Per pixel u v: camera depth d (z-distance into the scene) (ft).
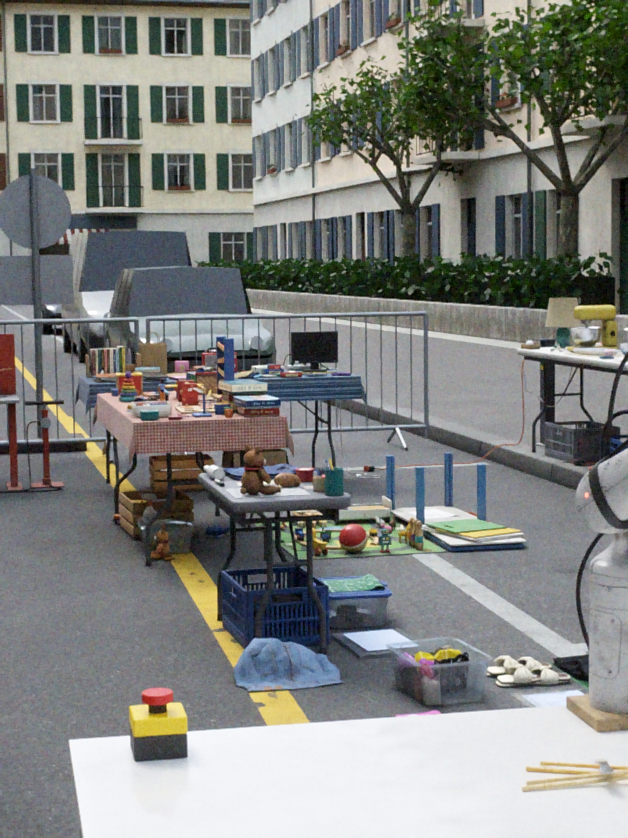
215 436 25.516
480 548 27.001
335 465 35.155
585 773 6.301
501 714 7.166
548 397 38.521
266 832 5.718
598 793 6.089
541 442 38.838
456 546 27.016
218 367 29.768
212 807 5.989
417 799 6.048
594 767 6.322
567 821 5.790
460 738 6.814
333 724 7.045
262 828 5.759
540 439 38.896
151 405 25.868
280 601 21.029
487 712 7.201
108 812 5.949
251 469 19.689
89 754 6.659
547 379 38.472
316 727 7.003
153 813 5.932
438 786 6.195
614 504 6.789
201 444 25.478
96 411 30.983
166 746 6.566
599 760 6.409
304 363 36.872
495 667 18.967
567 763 6.369
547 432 36.573
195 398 28.091
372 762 6.503
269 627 20.312
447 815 5.869
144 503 28.456
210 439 25.501
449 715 7.161
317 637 20.487
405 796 6.084
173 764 6.511
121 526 29.819
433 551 26.904
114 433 27.882
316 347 36.403
